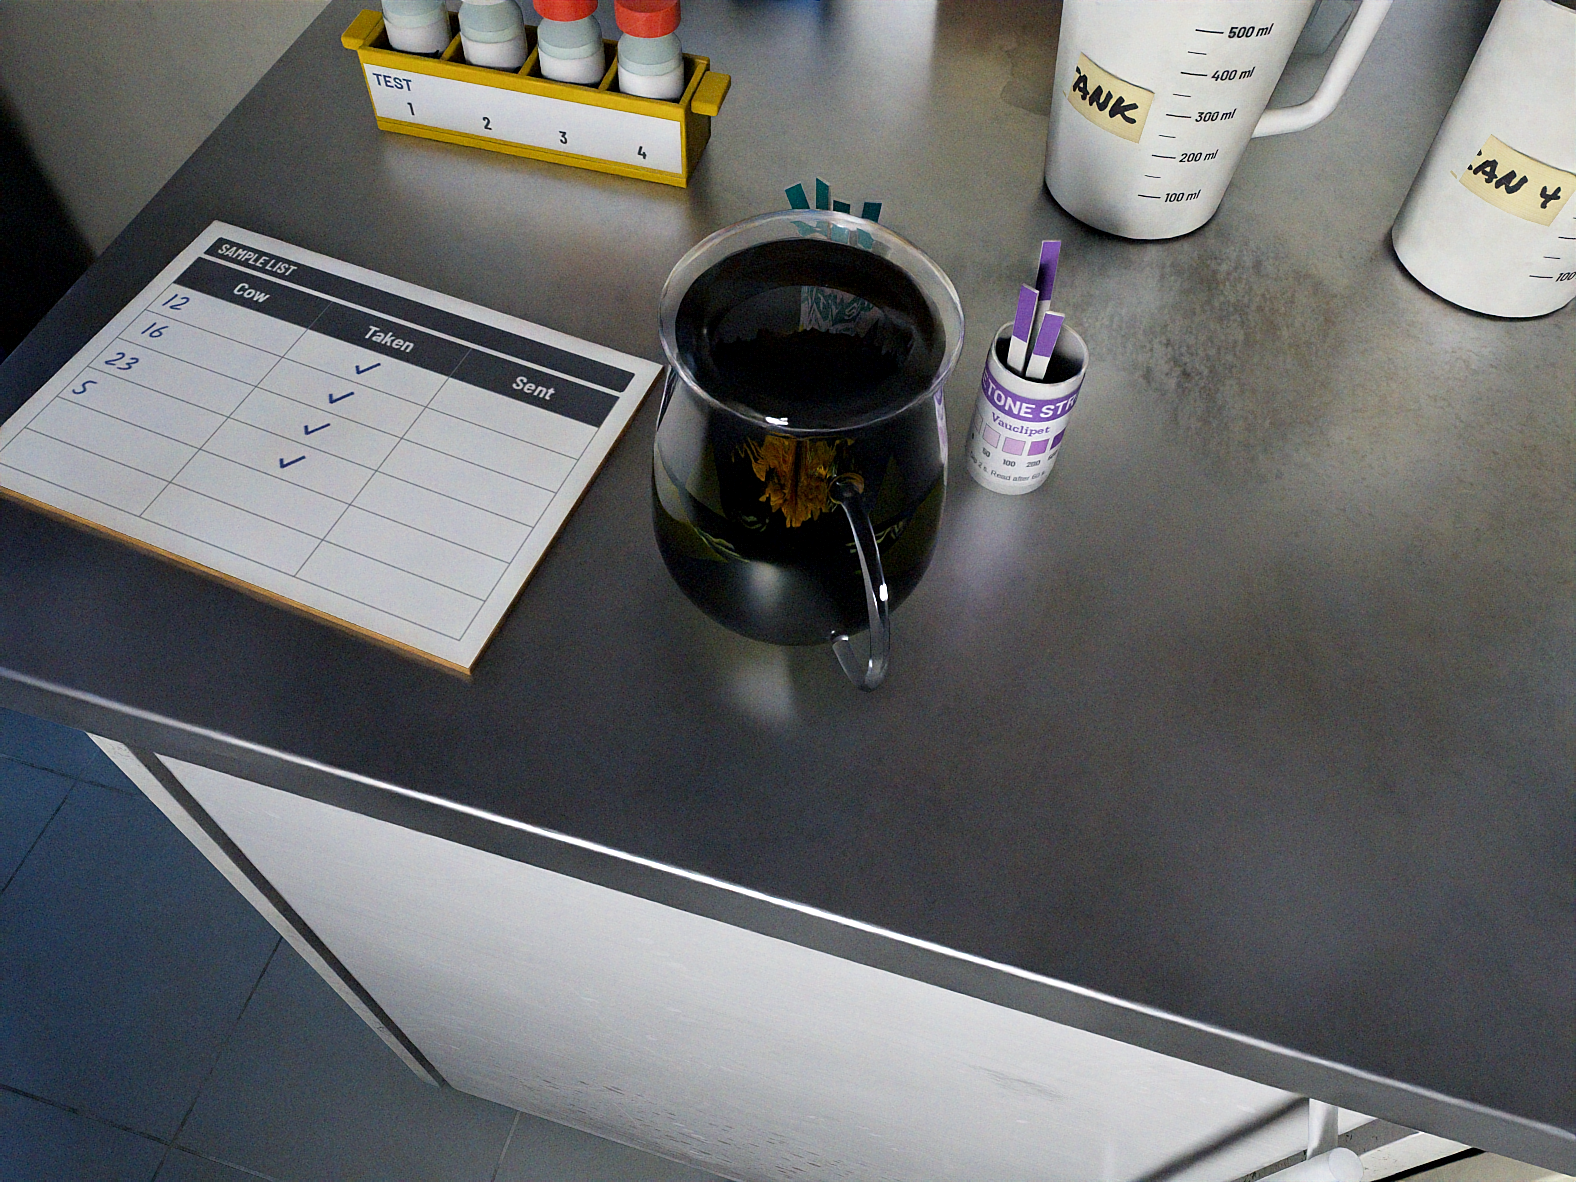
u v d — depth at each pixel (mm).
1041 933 355
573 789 376
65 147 1109
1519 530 445
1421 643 416
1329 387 483
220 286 488
